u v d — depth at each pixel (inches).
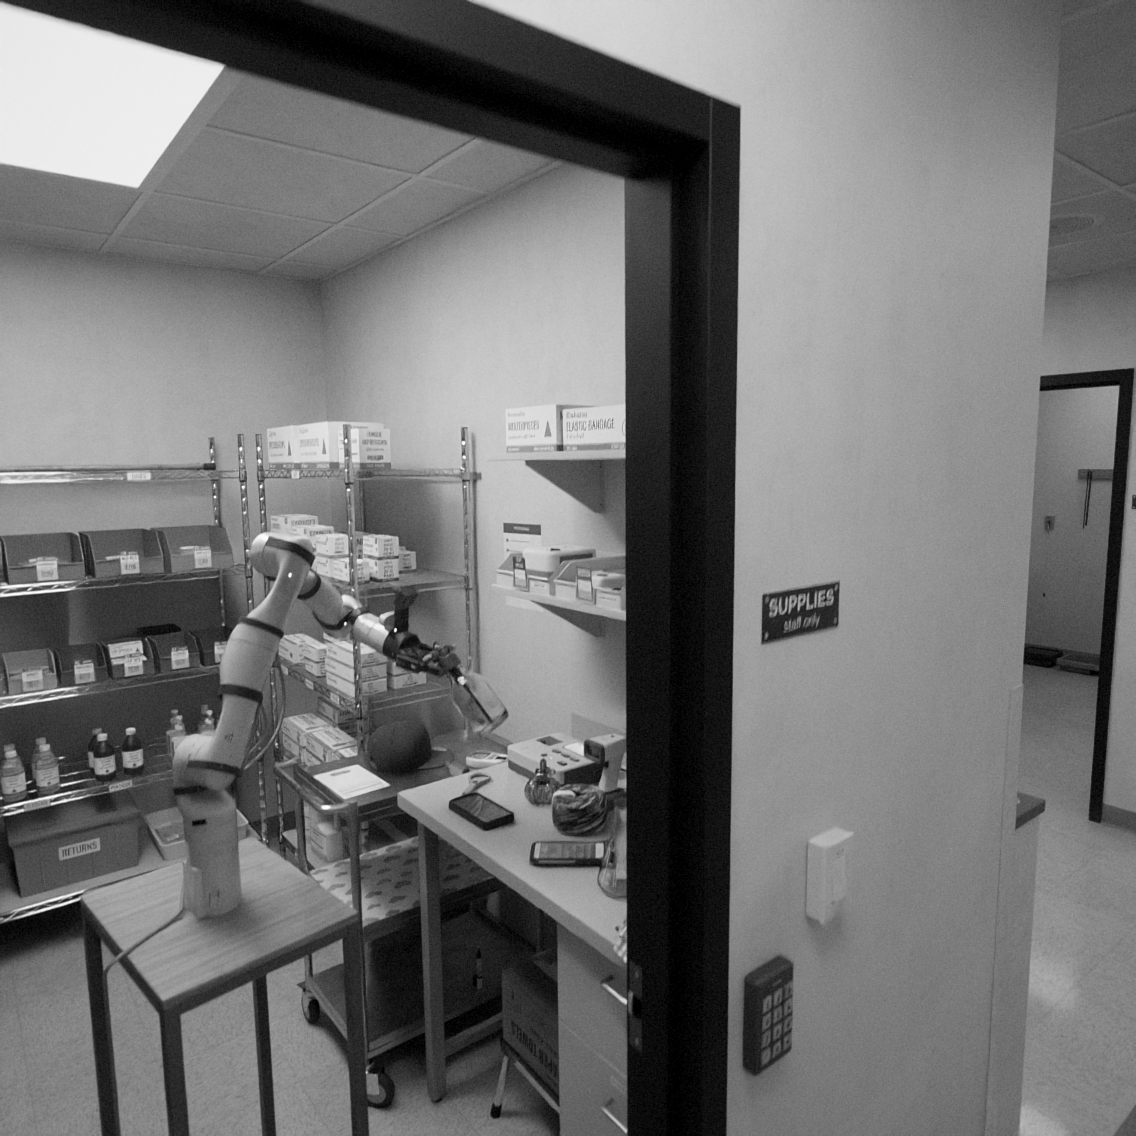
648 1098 43.02
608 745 77.23
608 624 91.24
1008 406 55.47
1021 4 51.56
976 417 52.82
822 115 40.29
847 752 46.94
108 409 128.71
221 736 58.28
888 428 46.52
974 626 55.31
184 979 51.99
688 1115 41.56
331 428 107.18
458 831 74.29
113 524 130.60
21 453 122.17
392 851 103.44
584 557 86.57
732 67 36.09
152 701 136.58
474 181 96.55
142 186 95.77
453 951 104.49
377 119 78.98
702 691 38.21
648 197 37.37
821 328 41.80
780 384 40.16
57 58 66.04
